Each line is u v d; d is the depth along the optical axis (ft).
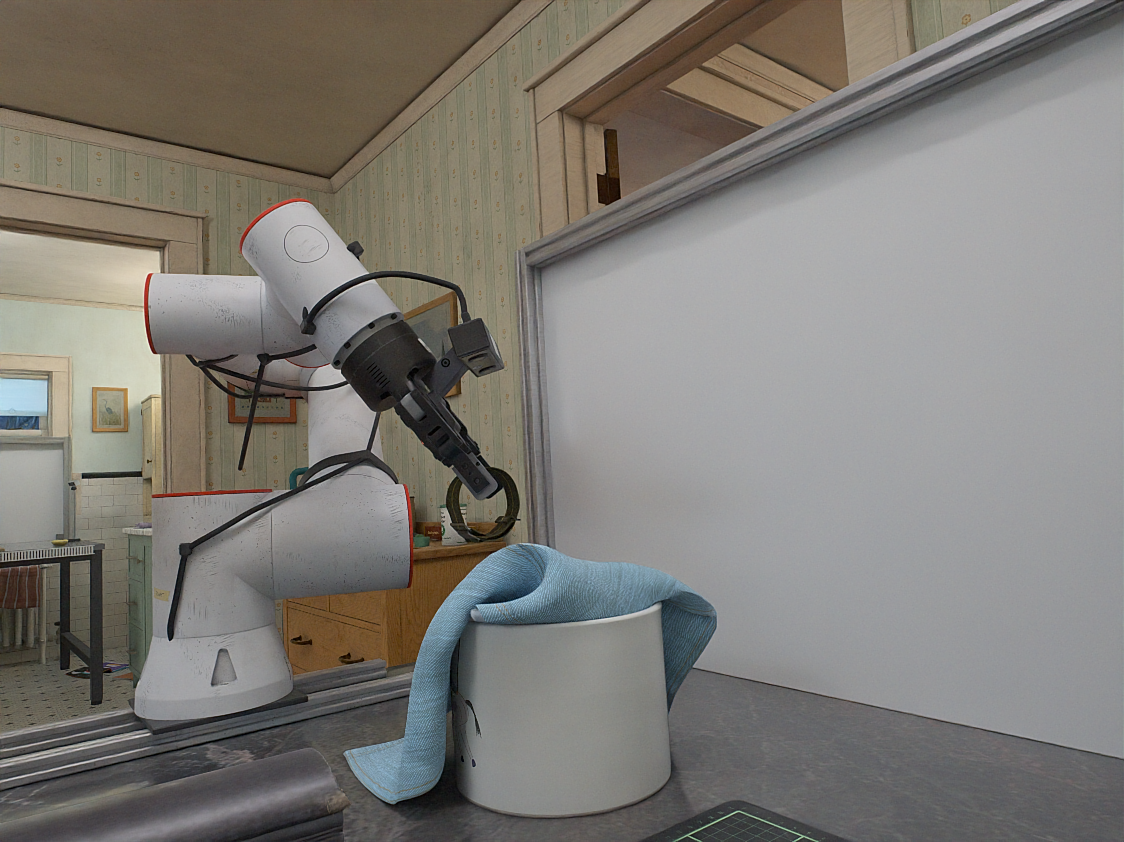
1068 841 1.451
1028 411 1.999
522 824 1.651
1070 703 1.917
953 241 2.157
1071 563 1.918
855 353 2.397
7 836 0.473
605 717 1.707
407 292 9.547
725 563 2.808
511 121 7.742
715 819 1.606
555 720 1.688
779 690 2.565
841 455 2.433
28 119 9.078
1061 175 1.943
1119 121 1.844
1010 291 2.037
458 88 8.592
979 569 2.094
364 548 2.545
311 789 0.553
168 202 10.030
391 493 2.670
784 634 2.600
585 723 1.693
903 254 2.274
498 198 7.920
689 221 2.965
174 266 9.942
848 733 2.111
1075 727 1.908
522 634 1.712
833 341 2.459
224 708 2.329
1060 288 1.942
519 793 1.692
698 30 5.877
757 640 2.690
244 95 9.011
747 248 2.739
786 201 2.607
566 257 3.589
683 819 1.633
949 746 1.973
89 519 17.125
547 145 7.158
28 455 15.224
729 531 2.795
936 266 2.195
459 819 1.693
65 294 16.857
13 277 15.450
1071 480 1.919
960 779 1.763
